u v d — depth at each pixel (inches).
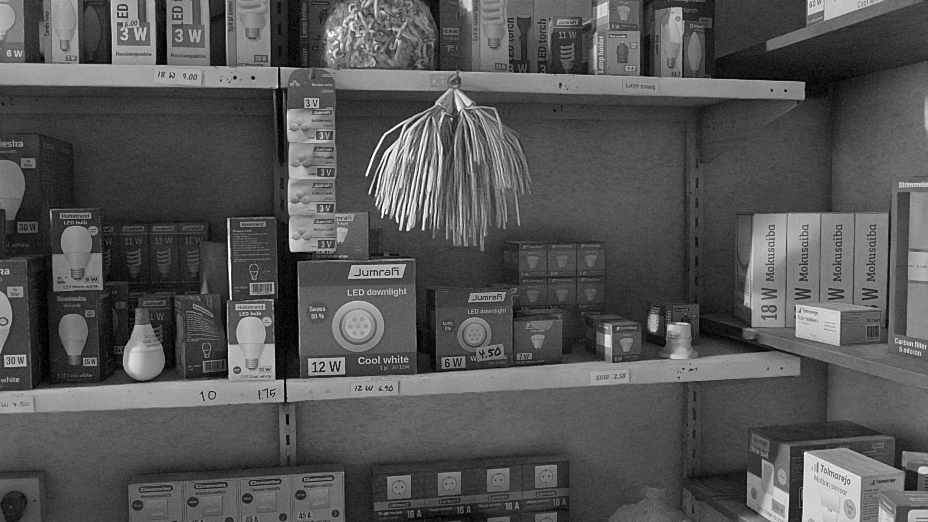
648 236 70.07
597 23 55.08
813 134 72.53
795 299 60.80
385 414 66.62
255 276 50.43
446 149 49.63
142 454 63.14
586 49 58.96
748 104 62.14
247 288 50.32
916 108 62.85
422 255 66.44
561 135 68.07
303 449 65.51
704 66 59.77
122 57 47.99
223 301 55.09
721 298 71.73
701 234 70.18
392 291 51.78
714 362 55.62
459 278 67.13
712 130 67.54
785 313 61.00
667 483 71.79
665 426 71.42
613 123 68.88
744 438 72.98
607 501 70.80
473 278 67.36
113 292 53.91
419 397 67.08
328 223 49.29
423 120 48.01
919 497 47.83
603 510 70.78
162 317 54.39
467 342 53.68
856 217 59.95
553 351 55.48
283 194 63.30
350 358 51.60
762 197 71.92
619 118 68.07
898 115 64.78
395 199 49.44
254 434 64.70
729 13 70.32
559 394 69.37
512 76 51.73
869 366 47.69
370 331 51.71
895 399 65.77
